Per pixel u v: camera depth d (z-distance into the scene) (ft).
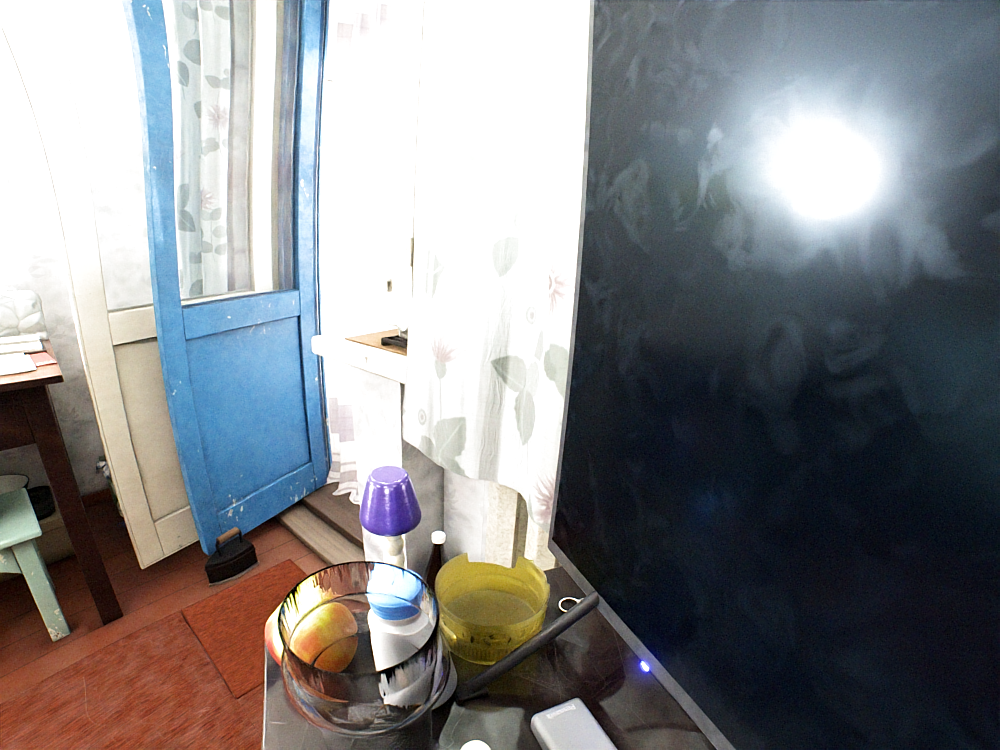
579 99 1.406
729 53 0.584
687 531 0.779
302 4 4.050
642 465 0.897
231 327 4.226
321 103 4.707
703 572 0.739
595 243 0.992
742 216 0.622
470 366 2.191
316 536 5.010
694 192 0.706
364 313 4.998
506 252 2.004
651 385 0.860
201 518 4.132
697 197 0.702
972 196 0.360
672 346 0.799
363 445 3.659
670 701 0.988
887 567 0.443
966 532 0.378
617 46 0.822
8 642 3.202
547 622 1.283
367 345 3.013
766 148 0.560
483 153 1.886
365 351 2.868
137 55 2.859
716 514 0.713
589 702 1.000
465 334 2.146
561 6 1.450
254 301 4.439
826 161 0.481
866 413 0.469
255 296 4.475
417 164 3.201
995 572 0.364
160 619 3.534
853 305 0.476
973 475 0.372
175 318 3.623
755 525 0.635
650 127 0.779
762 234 0.593
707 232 0.693
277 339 4.872
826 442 0.522
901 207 0.411
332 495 5.707
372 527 1.023
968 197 0.362
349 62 4.623
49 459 2.900
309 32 4.177
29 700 2.793
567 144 1.490
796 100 0.503
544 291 1.871
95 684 2.898
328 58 5.063
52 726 2.646
